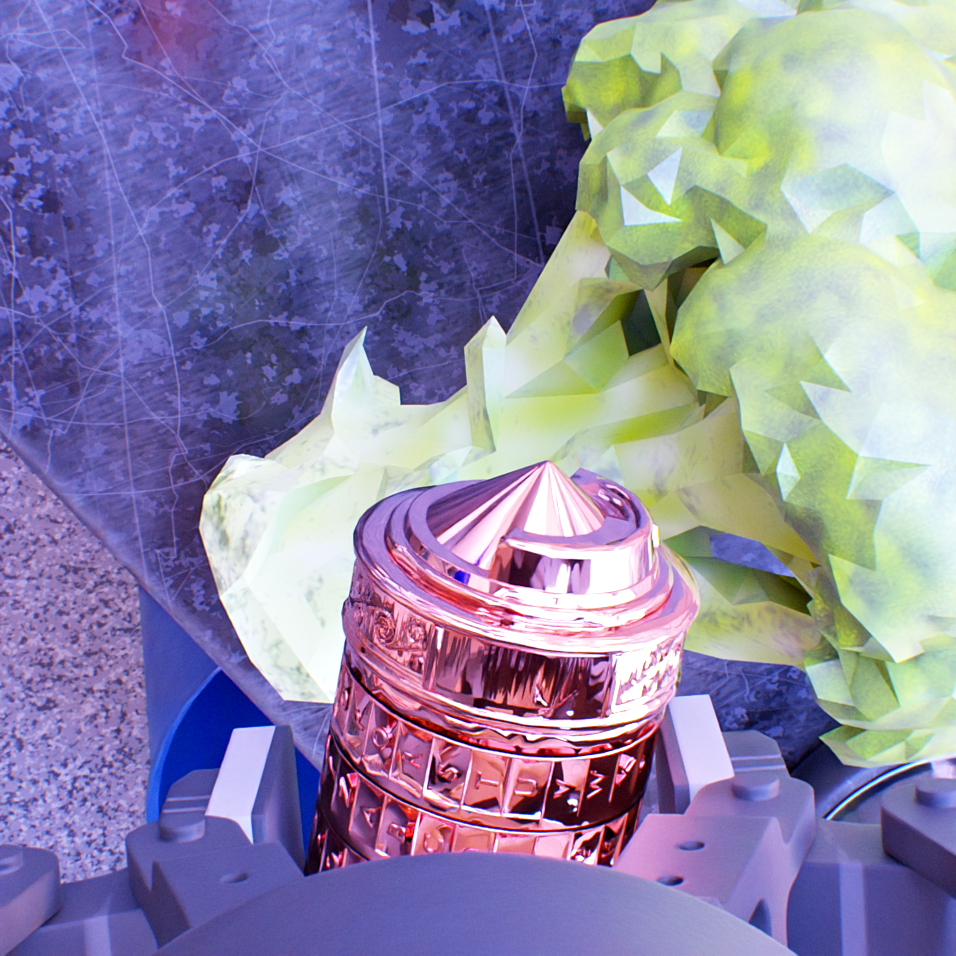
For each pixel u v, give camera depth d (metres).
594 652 0.265
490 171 0.468
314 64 0.450
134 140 0.450
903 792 0.255
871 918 0.250
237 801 0.272
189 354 0.473
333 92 0.454
